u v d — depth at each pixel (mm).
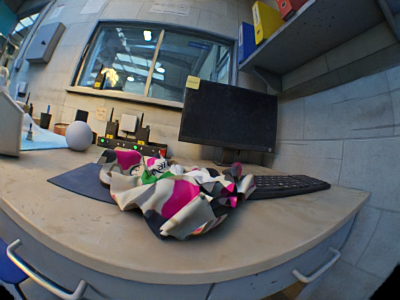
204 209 123
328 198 195
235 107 676
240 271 73
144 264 68
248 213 178
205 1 936
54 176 150
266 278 96
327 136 425
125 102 762
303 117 582
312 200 204
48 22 684
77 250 55
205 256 88
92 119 718
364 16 142
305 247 85
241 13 982
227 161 668
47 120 552
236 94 684
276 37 478
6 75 154
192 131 650
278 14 589
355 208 114
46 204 83
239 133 662
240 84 890
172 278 64
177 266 72
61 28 672
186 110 660
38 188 99
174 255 85
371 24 140
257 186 270
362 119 263
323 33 339
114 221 114
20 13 565
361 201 125
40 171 139
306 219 136
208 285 86
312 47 443
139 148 576
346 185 279
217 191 183
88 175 206
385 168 135
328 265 75
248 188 226
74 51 726
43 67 666
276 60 637
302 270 106
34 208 65
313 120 515
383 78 159
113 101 750
